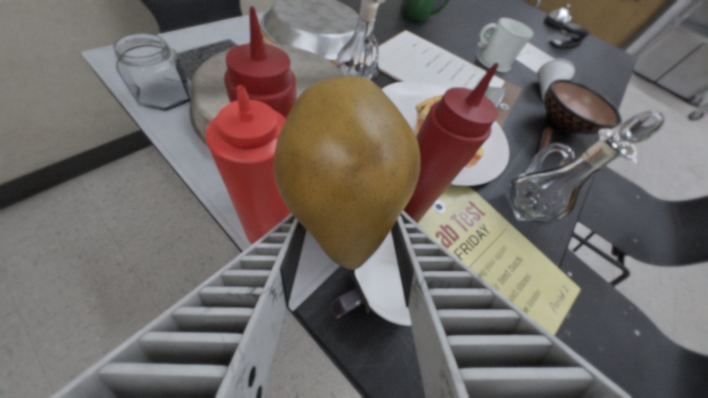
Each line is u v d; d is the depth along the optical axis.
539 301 0.306
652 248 0.784
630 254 0.755
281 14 0.492
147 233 0.984
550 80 0.576
